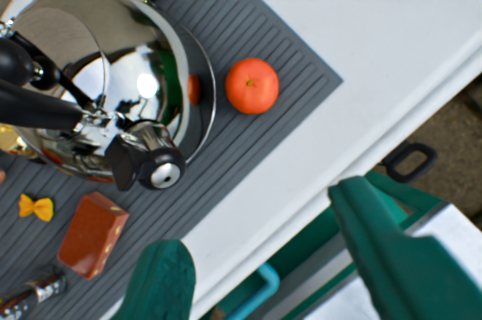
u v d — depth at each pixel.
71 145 0.201
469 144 0.749
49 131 0.191
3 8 0.424
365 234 0.055
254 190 0.296
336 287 0.319
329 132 0.276
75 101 0.182
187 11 0.287
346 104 0.270
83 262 0.316
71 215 0.336
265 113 0.281
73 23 0.181
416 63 0.256
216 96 0.286
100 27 0.188
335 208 0.072
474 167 0.752
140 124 0.199
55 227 0.342
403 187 0.388
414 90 0.259
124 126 0.200
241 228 0.303
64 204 0.338
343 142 0.274
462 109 0.744
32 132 0.197
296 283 0.638
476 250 0.279
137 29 0.198
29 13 0.187
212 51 0.285
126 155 0.157
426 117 0.289
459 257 0.283
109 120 0.192
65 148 0.203
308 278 0.611
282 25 0.271
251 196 0.297
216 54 0.286
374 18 0.259
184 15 0.288
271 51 0.276
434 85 0.261
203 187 0.303
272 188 0.292
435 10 0.249
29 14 0.186
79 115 0.162
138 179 0.181
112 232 0.312
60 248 0.319
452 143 0.756
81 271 0.317
